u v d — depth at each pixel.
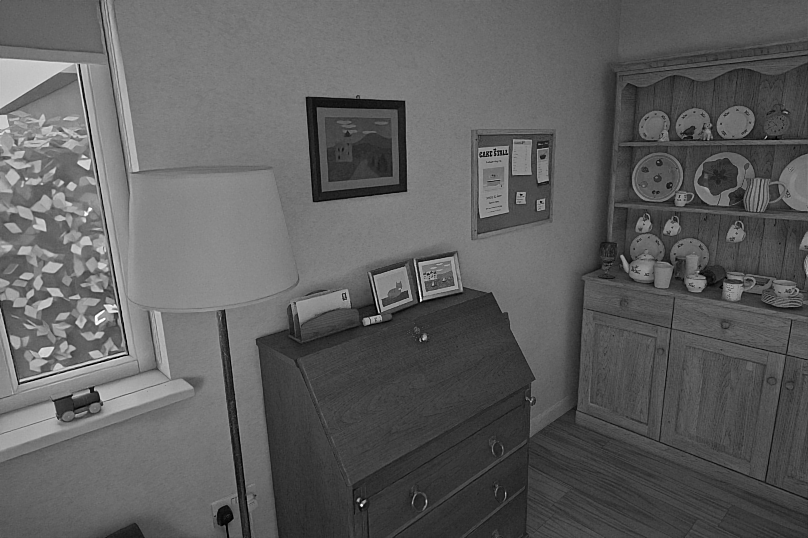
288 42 1.497
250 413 1.607
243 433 1.602
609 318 2.672
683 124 2.605
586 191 2.826
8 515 1.205
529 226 2.468
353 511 1.357
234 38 1.389
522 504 1.970
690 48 2.560
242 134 1.447
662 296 2.450
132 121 1.253
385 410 1.460
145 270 1.043
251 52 1.427
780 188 2.342
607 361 2.727
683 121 2.602
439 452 1.569
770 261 2.448
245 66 1.422
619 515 2.218
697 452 2.465
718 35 2.463
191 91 1.335
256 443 1.640
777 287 2.139
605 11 2.664
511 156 2.295
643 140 2.726
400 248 1.935
